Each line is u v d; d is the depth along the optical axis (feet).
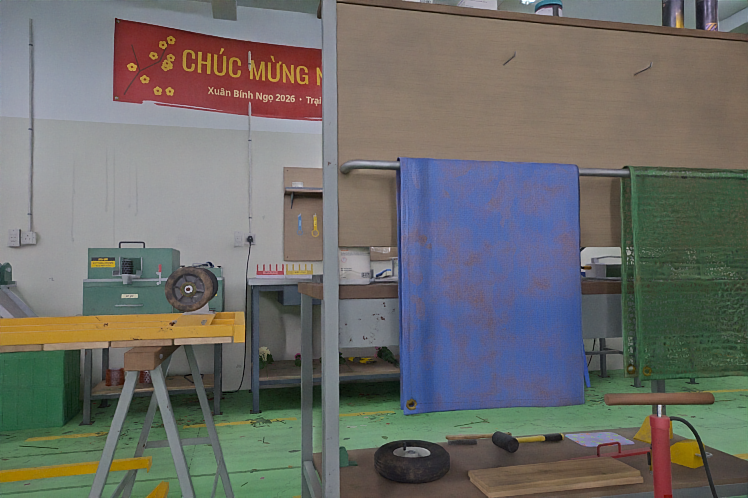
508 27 5.636
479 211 5.088
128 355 4.392
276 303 14.160
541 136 5.670
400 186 5.082
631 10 14.805
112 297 11.057
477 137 5.506
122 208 13.419
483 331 5.041
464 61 5.509
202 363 13.684
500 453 6.909
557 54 5.752
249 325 13.982
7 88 12.975
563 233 5.262
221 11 13.735
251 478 7.918
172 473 8.172
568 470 5.997
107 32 13.522
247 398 12.918
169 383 11.814
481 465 6.489
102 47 13.481
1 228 12.817
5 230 12.833
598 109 5.836
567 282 5.223
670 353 5.480
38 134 13.077
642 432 7.512
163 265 11.393
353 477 6.141
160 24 13.811
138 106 13.606
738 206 5.762
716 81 6.191
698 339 5.565
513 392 5.067
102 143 13.382
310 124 14.567
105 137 13.403
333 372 5.052
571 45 5.794
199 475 8.071
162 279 11.321
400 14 5.374
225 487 6.599
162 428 10.536
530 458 6.725
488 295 5.070
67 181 13.171
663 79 6.035
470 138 5.488
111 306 11.045
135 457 6.408
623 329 5.557
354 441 9.563
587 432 7.793
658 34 6.044
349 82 5.227
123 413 4.532
